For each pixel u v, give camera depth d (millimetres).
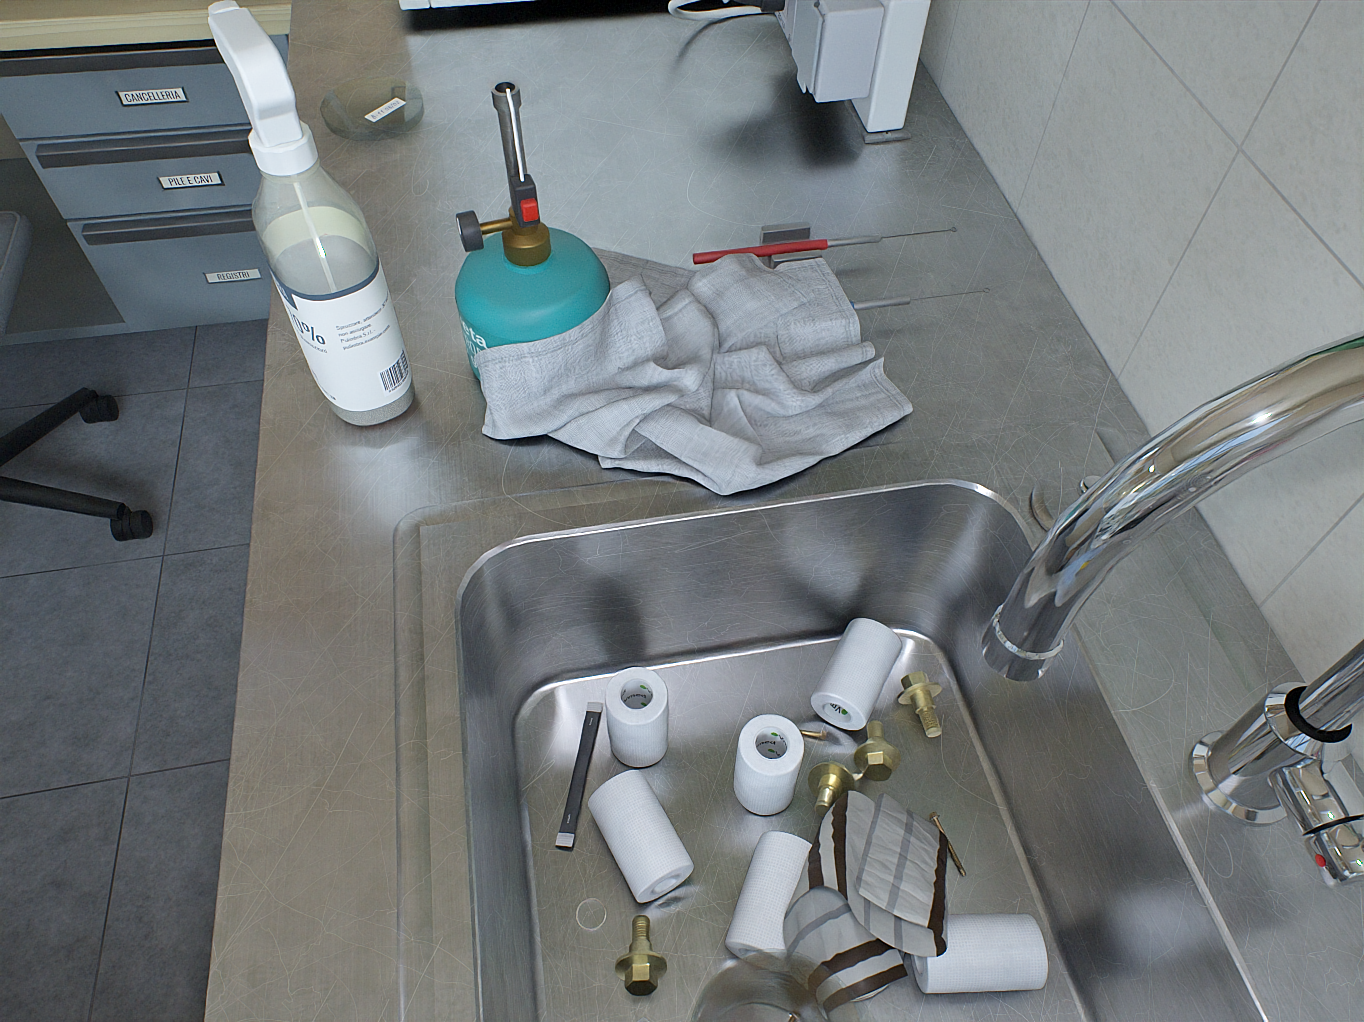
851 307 756
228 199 1629
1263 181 582
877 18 848
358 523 661
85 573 1711
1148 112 675
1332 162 534
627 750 717
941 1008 647
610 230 846
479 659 664
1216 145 616
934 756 749
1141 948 584
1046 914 681
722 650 796
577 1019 640
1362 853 472
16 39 1368
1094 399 736
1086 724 614
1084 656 609
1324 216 543
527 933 661
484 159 903
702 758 745
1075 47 749
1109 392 740
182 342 2045
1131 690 593
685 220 856
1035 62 806
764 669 790
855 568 747
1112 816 598
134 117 1500
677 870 659
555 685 779
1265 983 499
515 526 658
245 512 1792
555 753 746
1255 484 622
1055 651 355
